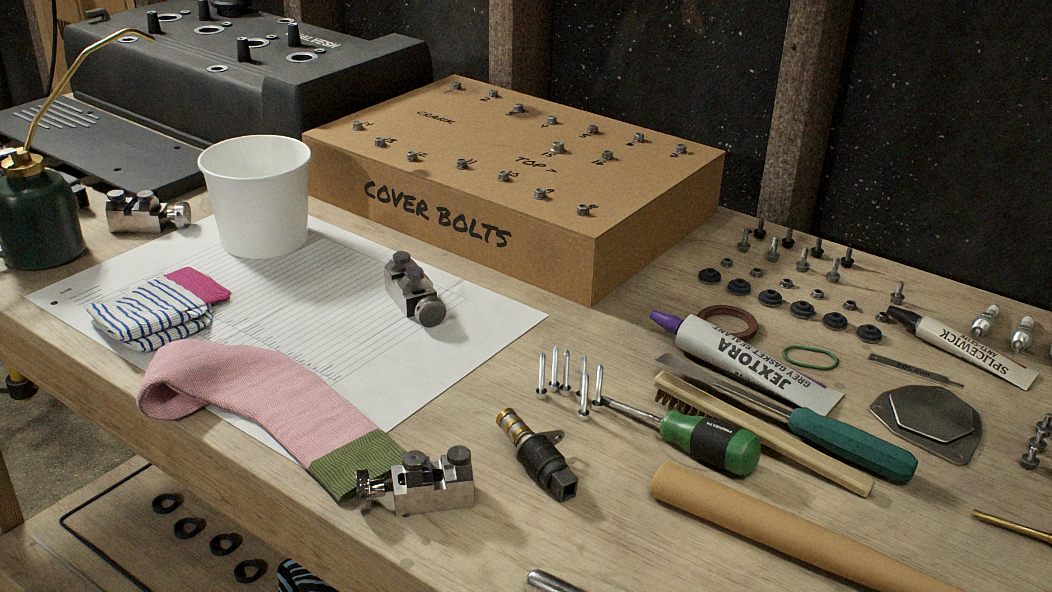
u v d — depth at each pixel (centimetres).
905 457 74.8
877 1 106.7
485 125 115.7
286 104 114.4
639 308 96.7
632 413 81.4
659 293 99.3
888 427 81.4
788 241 107.9
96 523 149.2
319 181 113.9
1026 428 82.1
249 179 96.9
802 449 76.5
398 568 67.7
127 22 139.4
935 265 115.2
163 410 79.9
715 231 111.2
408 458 70.9
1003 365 88.4
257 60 126.2
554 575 64.8
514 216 97.5
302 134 112.2
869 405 84.3
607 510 72.6
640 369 88.0
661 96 128.3
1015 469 77.6
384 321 93.4
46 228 98.0
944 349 91.3
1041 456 79.0
